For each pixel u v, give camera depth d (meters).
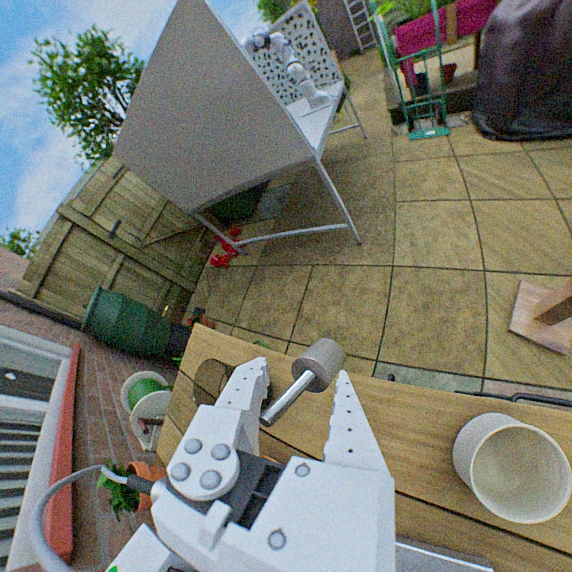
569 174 0.566
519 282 0.665
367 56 3.463
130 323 1.404
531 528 0.065
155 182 1.240
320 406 0.264
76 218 1.264
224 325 1.862
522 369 0.540
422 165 1.335
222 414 0.064
